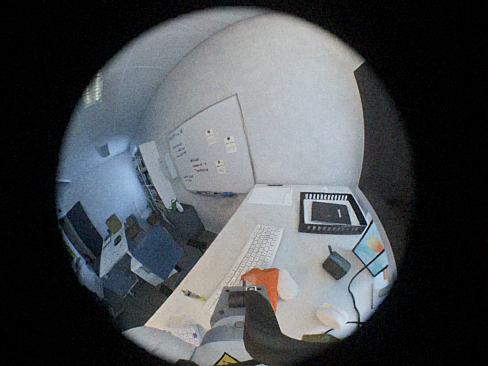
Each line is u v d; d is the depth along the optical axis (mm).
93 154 979
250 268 320
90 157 931
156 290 881
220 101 716
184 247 1757
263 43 292
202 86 696
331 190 578
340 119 404
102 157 1522
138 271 874
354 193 559
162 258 764
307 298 178
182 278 811
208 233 1998
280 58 345
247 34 253
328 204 441
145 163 1412
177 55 440
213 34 285
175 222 1561
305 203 525
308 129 568
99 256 1267
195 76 647
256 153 854
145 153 1385
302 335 76
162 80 754
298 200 606
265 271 289
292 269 287
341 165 548
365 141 115
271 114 636
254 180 975
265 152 814
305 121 550
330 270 206
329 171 623
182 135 1105
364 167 137
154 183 1596
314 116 499
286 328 117
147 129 1455
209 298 244
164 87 828
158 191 1672
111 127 896
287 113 581
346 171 541
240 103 681
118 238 1056
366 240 162
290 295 188
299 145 659
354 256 201
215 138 938
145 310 550
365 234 171
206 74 609
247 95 623
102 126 651
